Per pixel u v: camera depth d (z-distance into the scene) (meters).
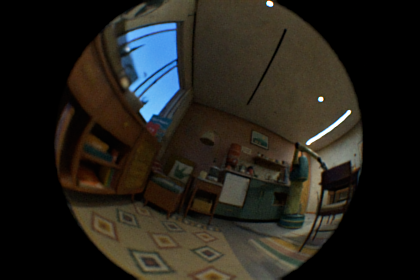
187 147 2.105
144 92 0.931
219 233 0.717
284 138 2.563
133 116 0.462
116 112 0.324
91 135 0.235
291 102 1.472
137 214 0.505
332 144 1.314
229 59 1.290
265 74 1.278
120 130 0.392
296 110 1.550
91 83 0.107
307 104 1.242
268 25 0.411
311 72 0.656
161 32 0.513
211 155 2.093
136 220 0.418
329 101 0.723
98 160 0.263
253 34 0.695
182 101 1.679
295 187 1.160
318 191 1.416
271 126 2.387
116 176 0.434
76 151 0.113
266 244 0.437
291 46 0.532
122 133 0.414
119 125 0.374
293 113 1.664
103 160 0.320
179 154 2.021
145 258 0.118
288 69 0.944
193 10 0.404
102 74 0.141
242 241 0.565
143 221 0.462
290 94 1.338
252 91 1.738
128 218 0.375
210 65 1.514
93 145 0.258
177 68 1.369
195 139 2.204
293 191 1.140
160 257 0.180
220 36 0.909
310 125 1.592
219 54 1.250
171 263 0.163
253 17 0.379
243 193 1.388
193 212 1.231
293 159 1.323
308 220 0.756
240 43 0.937
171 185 0.876
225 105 2.392
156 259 0.150
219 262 0.247
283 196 1.593
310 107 1.239
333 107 0.703
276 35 0.515
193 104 2.636
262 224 1.113
